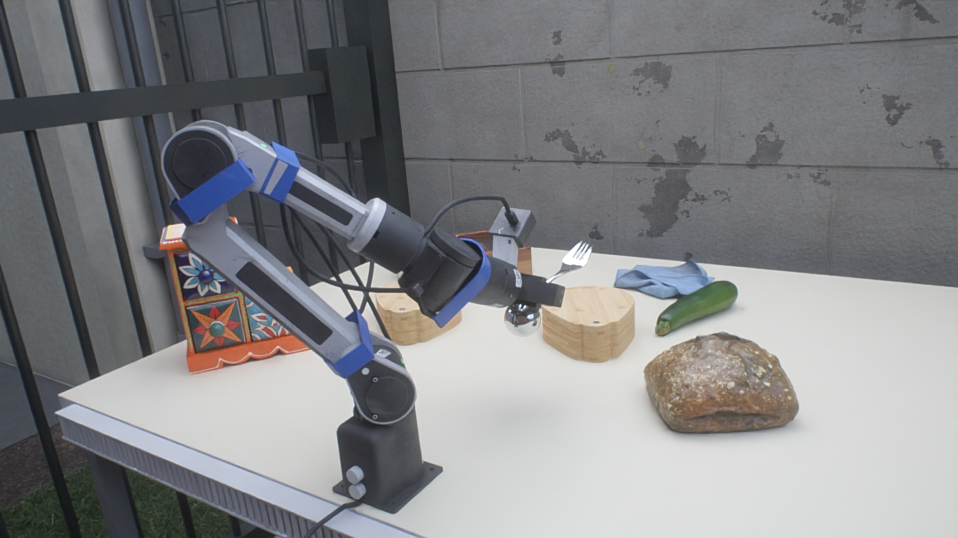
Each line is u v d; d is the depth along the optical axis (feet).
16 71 3.512
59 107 3.674
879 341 3.327
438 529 2.249
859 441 2.540
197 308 3.507
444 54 5.580
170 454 2.839
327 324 2.233
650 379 2.839
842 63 4.133
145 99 4.081
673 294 4.061
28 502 6.591
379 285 4.748
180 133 1.902
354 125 5.548
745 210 4.693
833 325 3.547
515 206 5.652
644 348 3.456
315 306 2.216
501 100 5.431
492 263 2.514
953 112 3.913
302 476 2.599
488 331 3.819
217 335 3.493
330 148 6.548
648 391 2.866
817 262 4.546
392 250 2.217
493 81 5.418
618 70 4.869
